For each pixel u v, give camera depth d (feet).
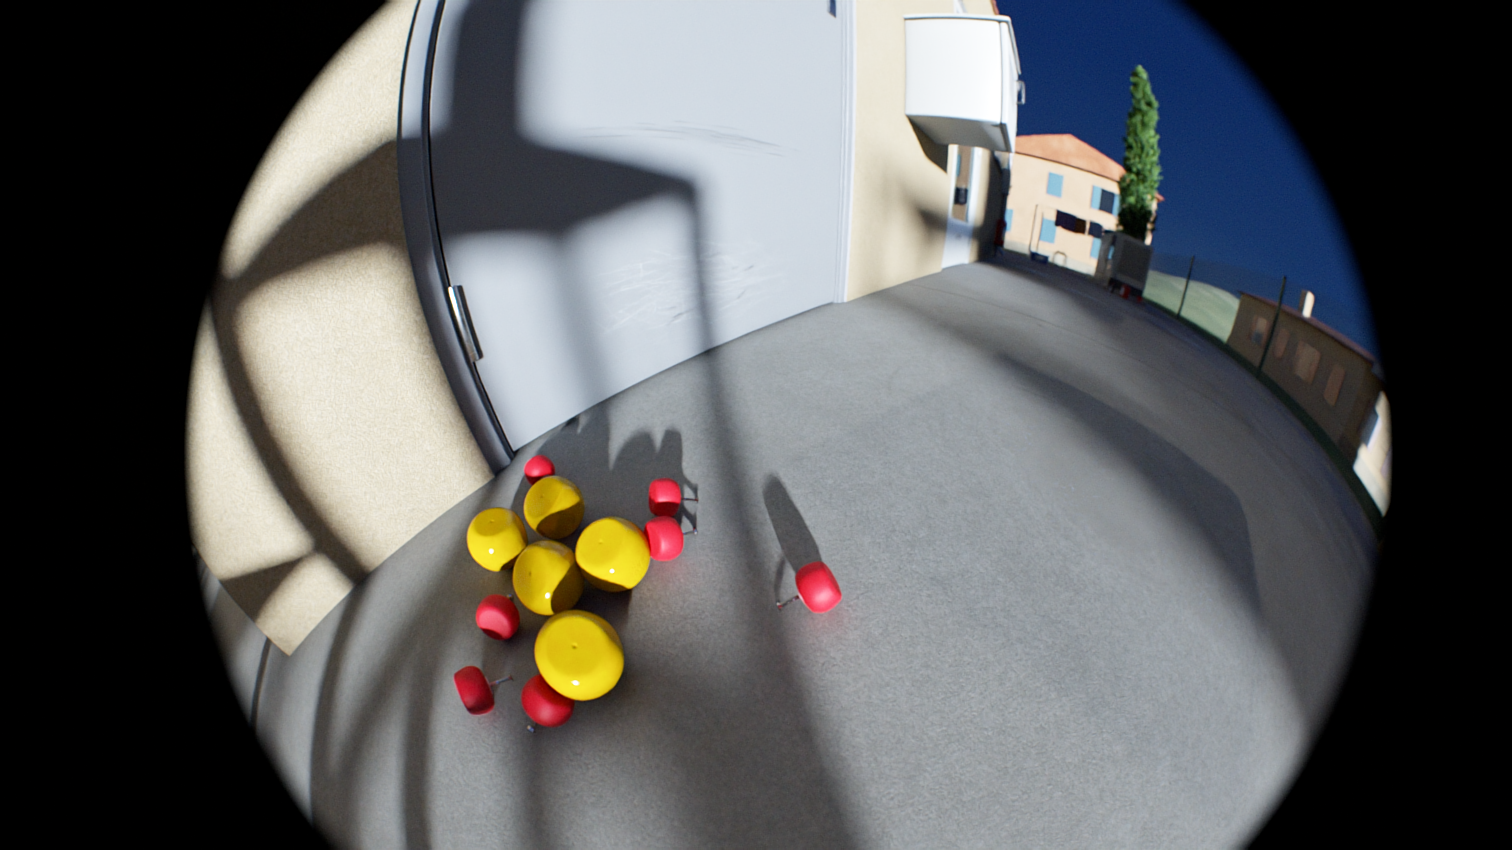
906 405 1.717
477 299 0.975
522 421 1.360
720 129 1.489
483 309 1.016
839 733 0.618
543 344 1.320
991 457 1.386
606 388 1.710
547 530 0.920
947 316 3.202
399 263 0.596
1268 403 3.408
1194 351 5.224
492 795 0.364
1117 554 0.924
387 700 0.413
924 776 0.518
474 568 0.878
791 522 1.118
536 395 1.381
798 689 0.704
